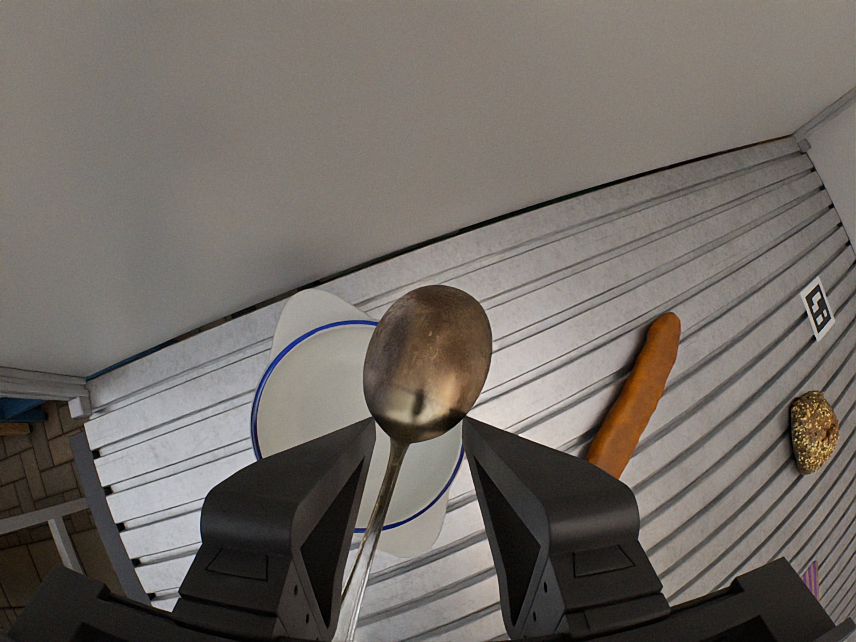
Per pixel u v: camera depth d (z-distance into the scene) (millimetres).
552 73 182
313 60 124
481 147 237
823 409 345
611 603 51
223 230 205
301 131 159
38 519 723
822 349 400
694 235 407
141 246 178
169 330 303
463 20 130
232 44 101
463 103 185
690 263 397
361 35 121
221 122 132
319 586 83
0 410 805
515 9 131
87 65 77
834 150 432
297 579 62
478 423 127
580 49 167
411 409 125
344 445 103
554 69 179
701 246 406
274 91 130
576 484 72
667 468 348
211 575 54
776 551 329
